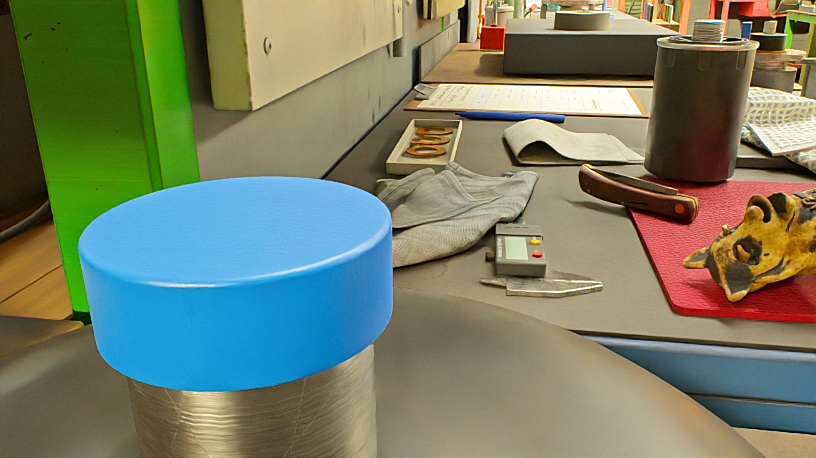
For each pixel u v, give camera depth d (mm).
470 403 147
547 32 1177
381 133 788
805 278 397
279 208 107
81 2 326
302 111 592
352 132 773
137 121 343
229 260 88
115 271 85
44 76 343
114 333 89
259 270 85
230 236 96
